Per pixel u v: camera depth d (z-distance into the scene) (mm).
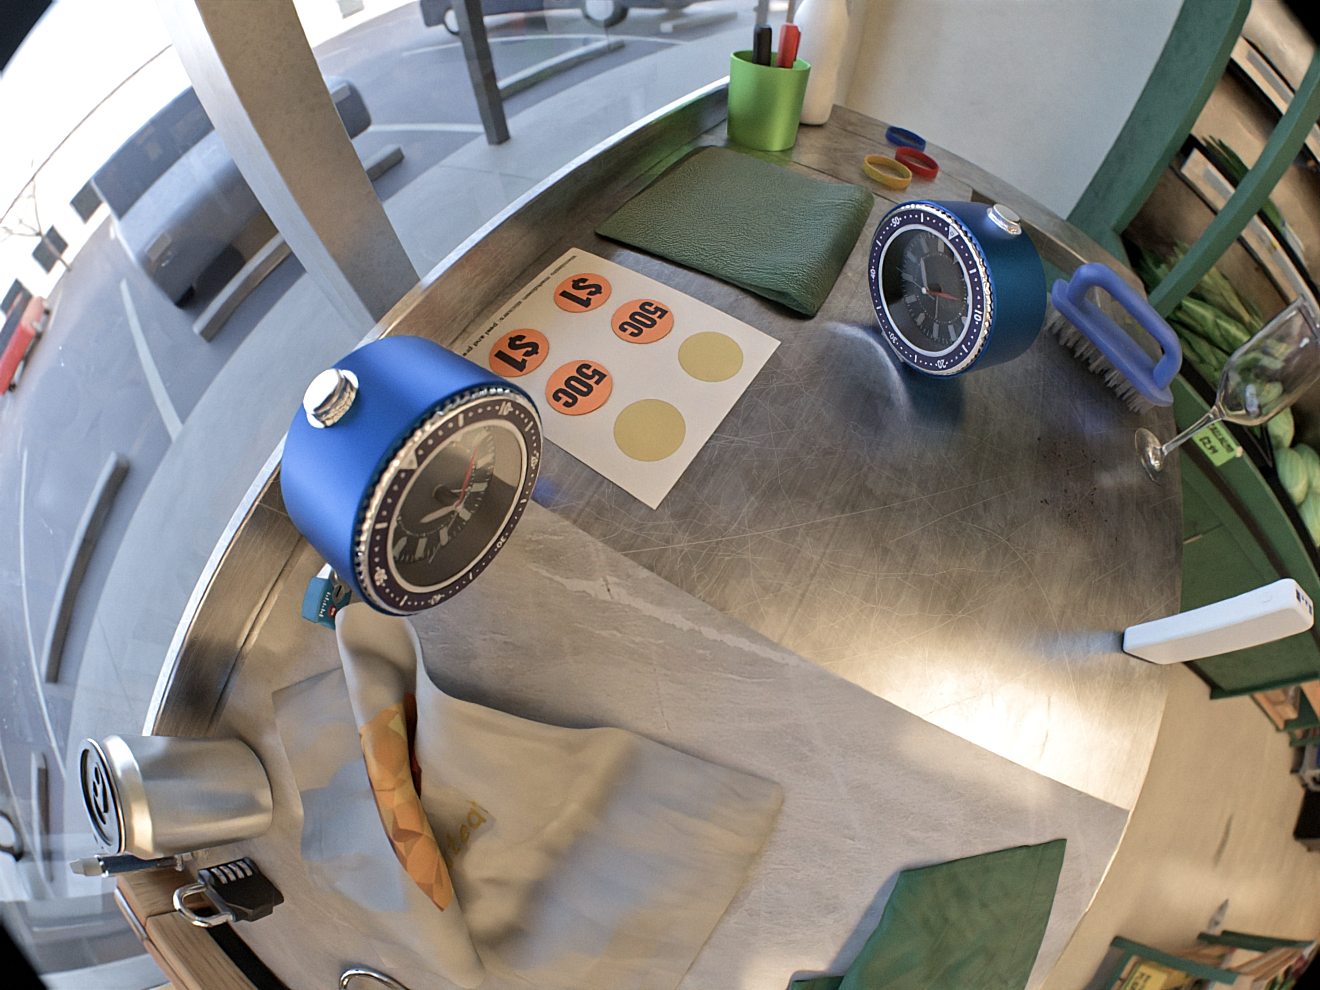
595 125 1999
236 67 79
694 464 247
